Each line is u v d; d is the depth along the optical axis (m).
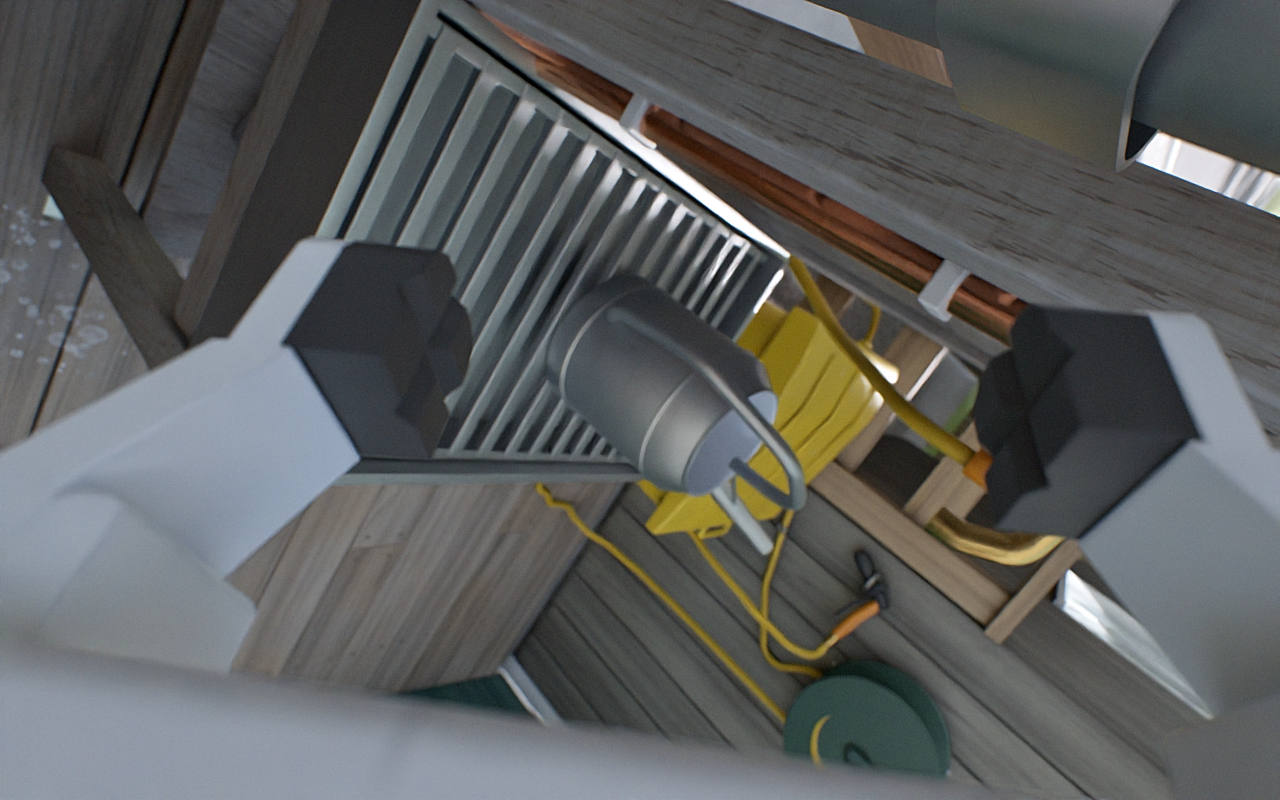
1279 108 0.081
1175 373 0.058
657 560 2.043
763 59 0.274
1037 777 1.477
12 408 0.851
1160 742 1.545
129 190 0.799
